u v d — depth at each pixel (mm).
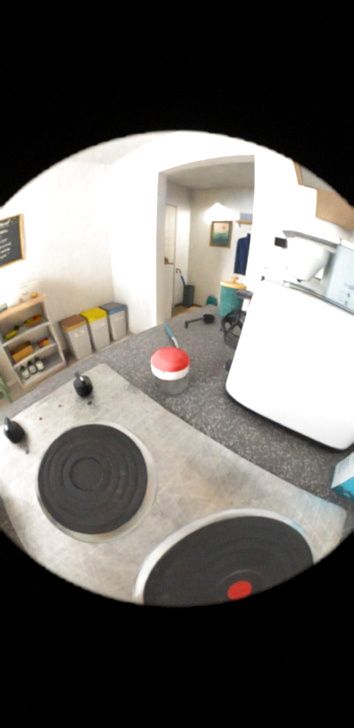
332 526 86
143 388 289
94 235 1494
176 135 472
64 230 1184
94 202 1206
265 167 452
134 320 2162
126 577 71
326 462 167
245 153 424
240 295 226
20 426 181
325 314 123
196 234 2576
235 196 1728
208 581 67
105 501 130
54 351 1794
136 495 140
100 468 161
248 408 241
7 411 213
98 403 250
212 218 2212
